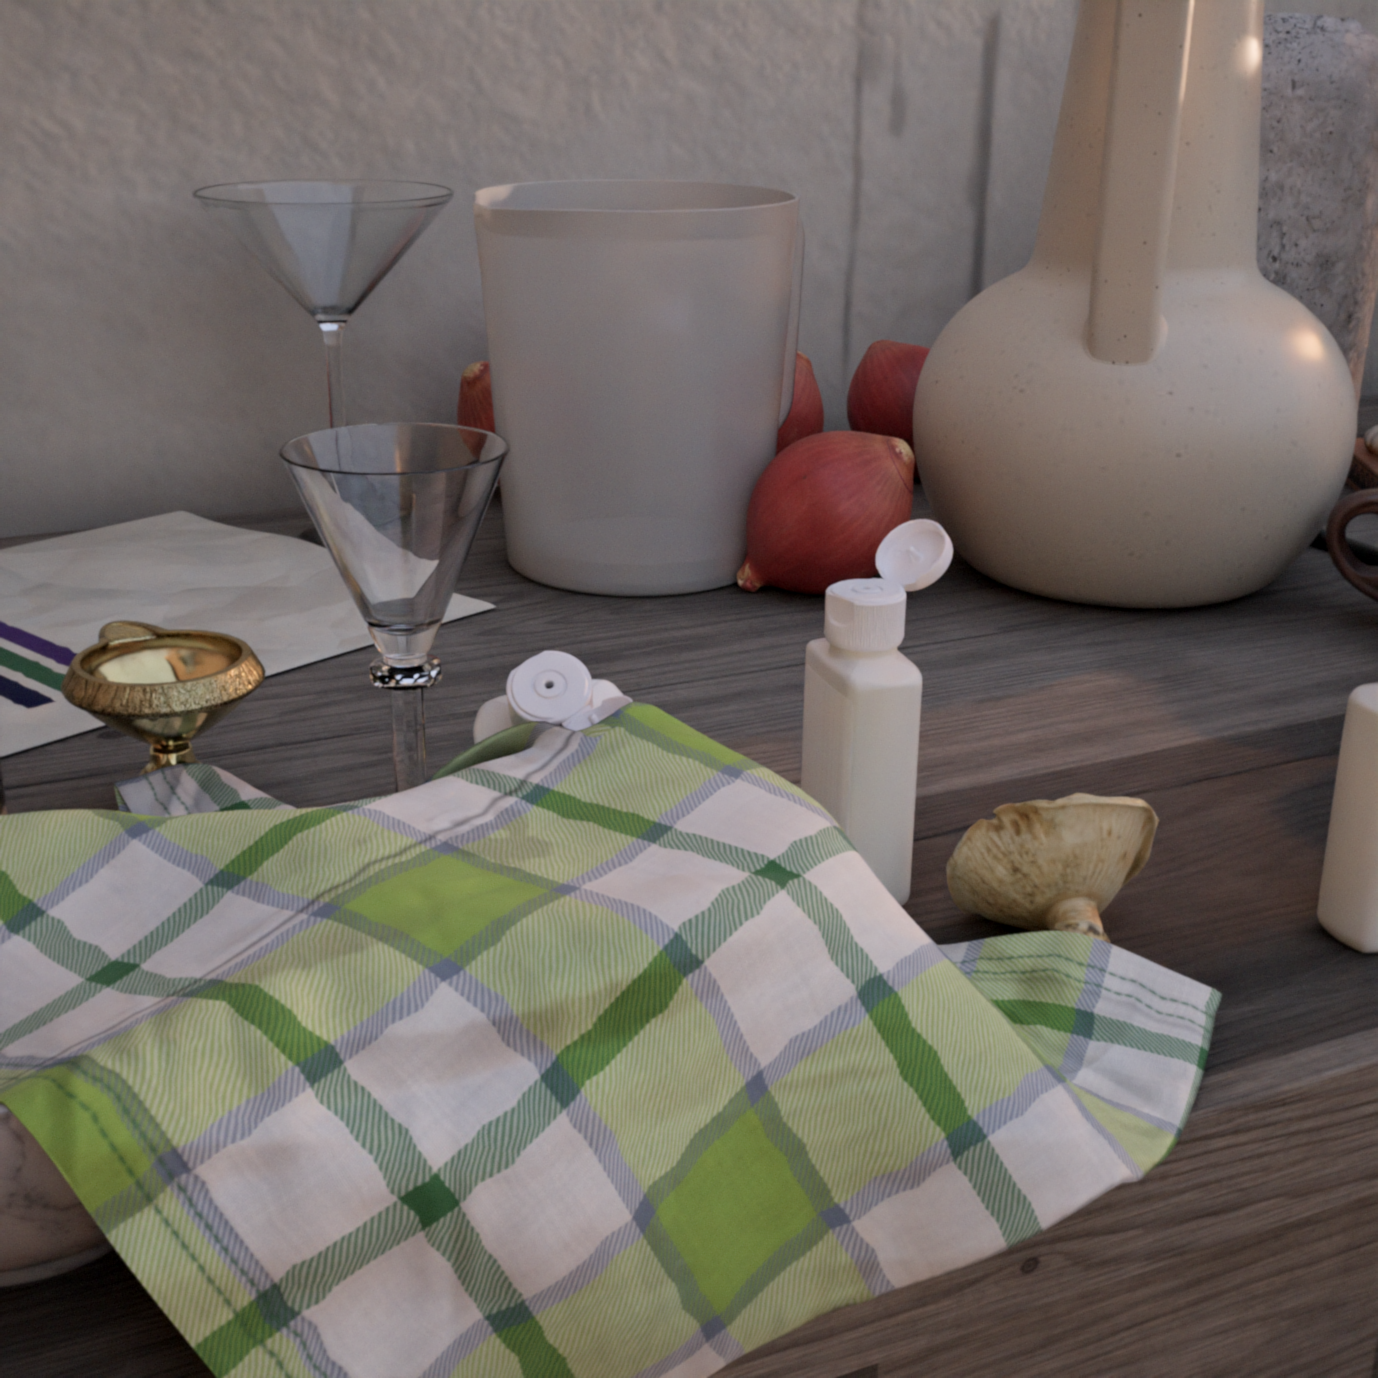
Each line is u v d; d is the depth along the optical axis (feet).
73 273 3.041
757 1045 1.286
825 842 1.398
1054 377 2.553
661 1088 1.247
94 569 2.836
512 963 1.245
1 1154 1.098
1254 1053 1.565
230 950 1.286
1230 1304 1.714
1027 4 3.661
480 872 1.349
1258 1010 1.633
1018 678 2.437
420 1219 1.170
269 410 3.257
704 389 2.631
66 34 2.922
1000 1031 1.353
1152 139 2.415
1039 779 2.119
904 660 1.744
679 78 3.392
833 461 2.640
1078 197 2.621
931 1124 1.303
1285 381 2.541
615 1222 1.232
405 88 3.181
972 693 2.382
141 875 1.395
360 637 2.542
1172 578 2.619
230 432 3.239
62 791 2.058
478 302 3.361
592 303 2.562
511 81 3.258
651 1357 1.279
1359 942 1.720
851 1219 1.317
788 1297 1.324
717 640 2.566
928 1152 1.302
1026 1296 1.459
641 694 2.366
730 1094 1.280
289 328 3.226
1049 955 1.622
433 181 3.254
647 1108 1.242
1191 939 1.756
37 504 3.134
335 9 3.088
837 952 1.318
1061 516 2.587
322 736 2.223
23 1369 1.190
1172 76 2.383
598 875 1.341
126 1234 1.102
